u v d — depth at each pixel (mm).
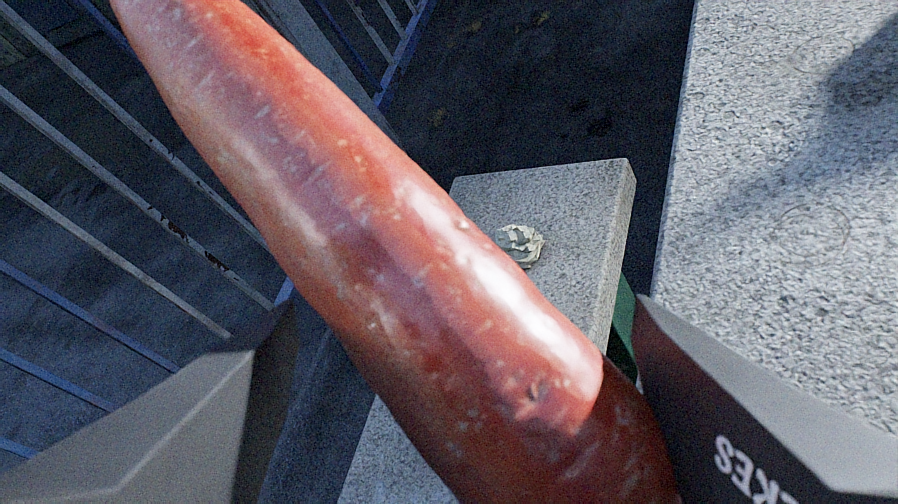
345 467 1395
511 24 2105
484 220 1005
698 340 104
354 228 109
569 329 115
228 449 98
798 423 81
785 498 77
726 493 91
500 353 105
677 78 1598
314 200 110
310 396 1567
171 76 119
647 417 111
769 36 545
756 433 83
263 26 125
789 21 544
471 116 1917
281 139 113
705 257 453
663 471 106
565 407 104
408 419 111
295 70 119
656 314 114
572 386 106
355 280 109
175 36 118
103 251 1206
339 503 830
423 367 106
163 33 119
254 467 108
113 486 73
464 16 2282
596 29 1871
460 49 2166
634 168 1495
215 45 117
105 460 78
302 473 1442
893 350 363
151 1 121
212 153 119
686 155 513
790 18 545
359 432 1432
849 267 401
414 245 110
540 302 116
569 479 102
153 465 79
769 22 554
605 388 109
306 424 1521
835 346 379
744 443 86
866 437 78
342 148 114
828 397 365
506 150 1750
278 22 1559
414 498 782
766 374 93
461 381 104
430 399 106
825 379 371
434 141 1933
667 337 106
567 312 832
